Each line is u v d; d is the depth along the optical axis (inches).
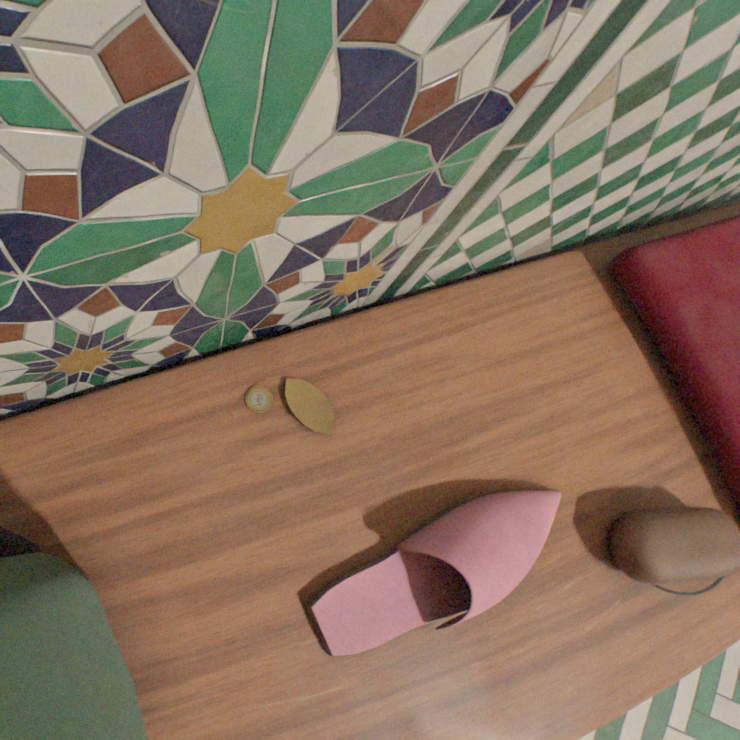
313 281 12.34
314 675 12.01
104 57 4.73
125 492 13.57
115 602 12.68
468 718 11.54
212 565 12.92
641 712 25.79
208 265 9.80
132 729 9.29
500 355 14.57
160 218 7.76
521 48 6.16
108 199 6.92
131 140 5.96
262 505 13.37
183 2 4.40
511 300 15.14
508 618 12.25
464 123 7.59
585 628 12.07
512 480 13.38
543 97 7.41
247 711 11.79
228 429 14.05
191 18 4.59
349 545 12.98
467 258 14.26
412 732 11.50
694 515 11.57
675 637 11.84
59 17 4.18
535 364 14.45
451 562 11.01
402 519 13.15
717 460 13.04
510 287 15.29
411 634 12.23
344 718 11.66
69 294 9.17
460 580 12.20
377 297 15.26
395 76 6.15
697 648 11.70
